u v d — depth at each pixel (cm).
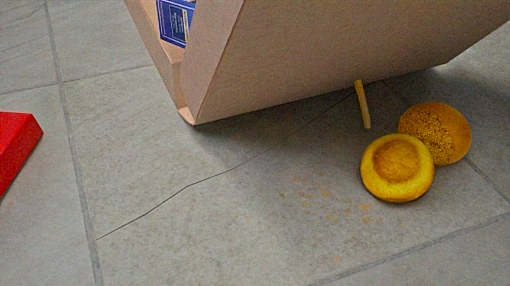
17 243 46.6
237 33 35.0
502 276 44.2
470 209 50.2
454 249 46.4
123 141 57.6
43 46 73.7
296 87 53.6
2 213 49.3
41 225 48.2
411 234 47.7
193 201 50.7
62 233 47.5
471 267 44.9
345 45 45.1
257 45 38.4
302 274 44.2
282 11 33.8
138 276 43.9
